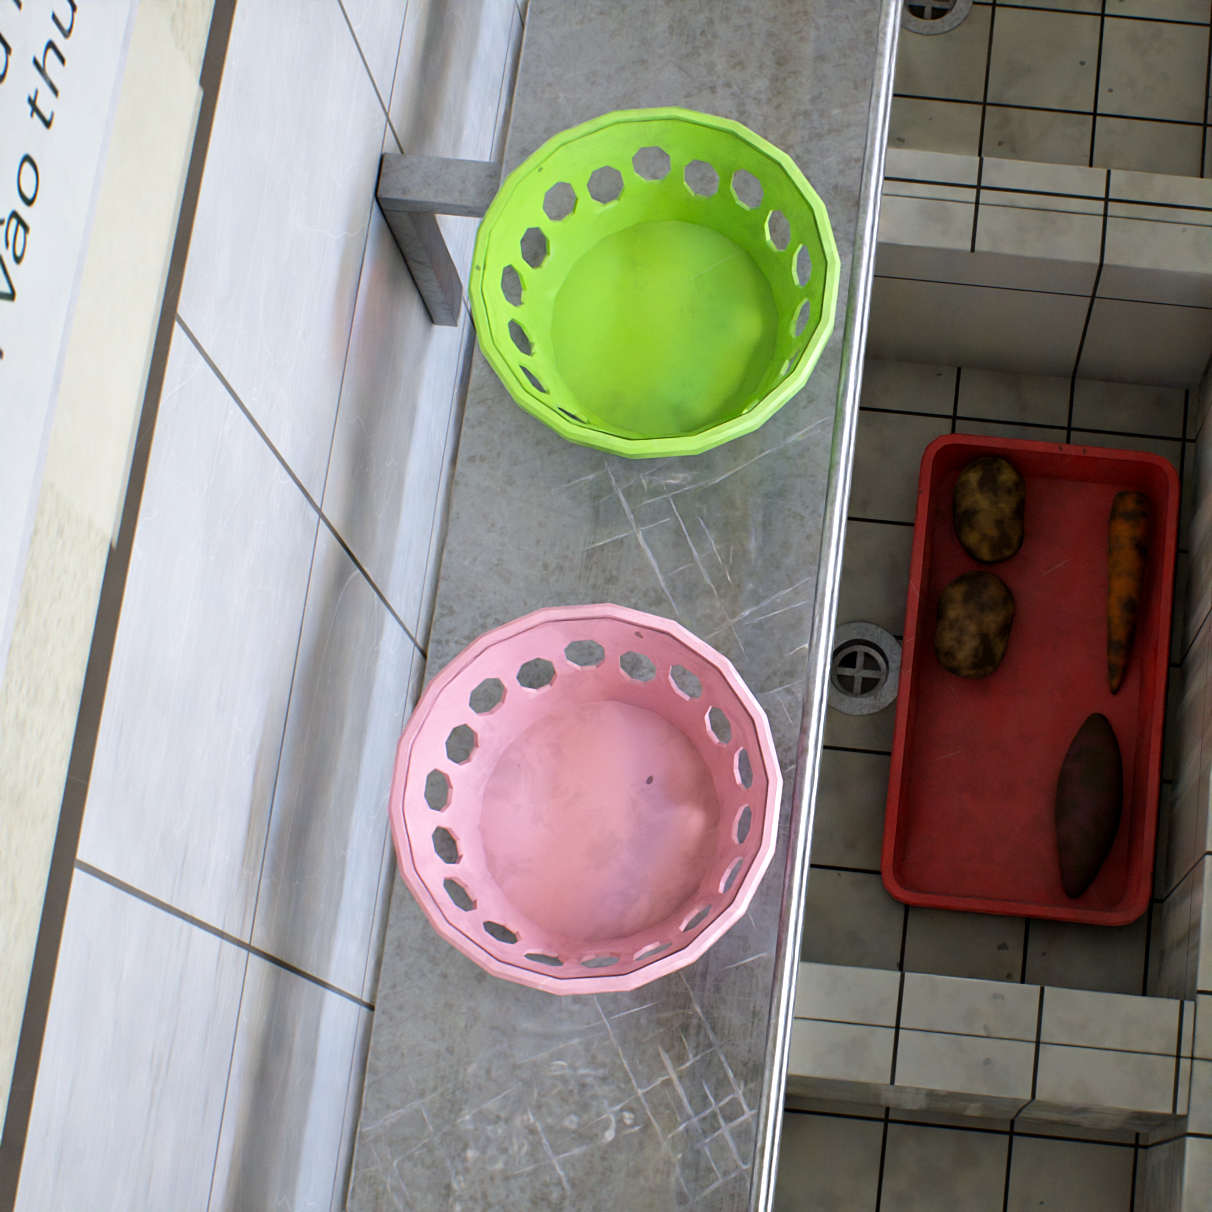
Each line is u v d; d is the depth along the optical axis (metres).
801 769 1.043
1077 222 1.895
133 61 0.832
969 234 1.892
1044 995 1.739
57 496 0.802
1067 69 2.215
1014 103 2.206
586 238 1.133
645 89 1.163
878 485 2.111
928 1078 1.723
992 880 2.018
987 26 2.226
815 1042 1.730
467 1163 1.032
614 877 1.061
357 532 1.200
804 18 1.173
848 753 2.049
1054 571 2.087
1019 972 2.001
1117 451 2.066
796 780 1.042
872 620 2.079
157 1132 0.956
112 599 0.854
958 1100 1.819
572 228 1.124
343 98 1.089
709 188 1.149
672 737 1.077
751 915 1.060
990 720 2.053
